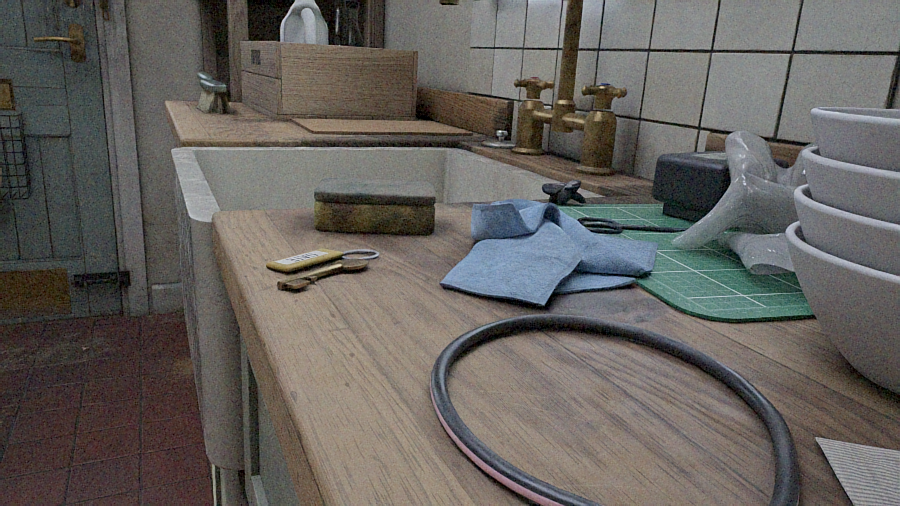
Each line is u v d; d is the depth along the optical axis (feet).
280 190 3.389
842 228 0.915
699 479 0.753
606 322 1.136
